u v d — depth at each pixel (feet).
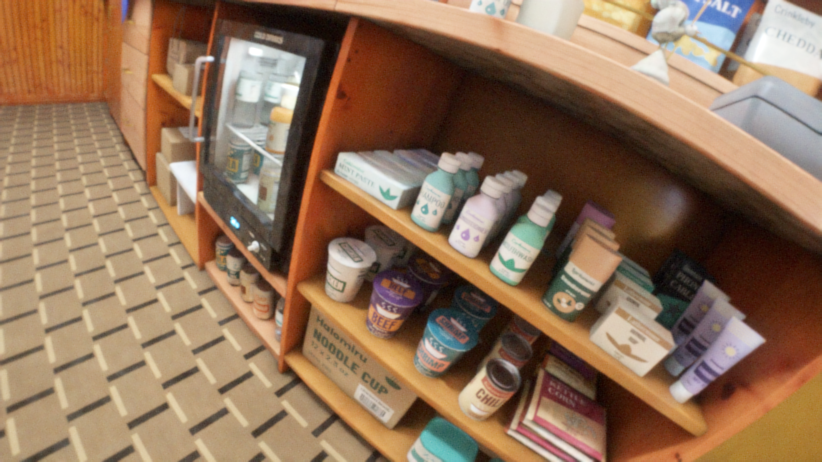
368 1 1.050
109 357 1.914
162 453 1.579
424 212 1.416
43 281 2.051
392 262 2.279
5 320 1.592
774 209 0.639
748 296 1.019
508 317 2.550
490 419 1.614
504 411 1.691
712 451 1.934
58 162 3.505
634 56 1.161
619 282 1.282
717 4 0.971
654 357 0.973
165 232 3.418
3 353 1.418
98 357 1.860
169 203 3.770
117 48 4.005
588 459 1.301
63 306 1.999
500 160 2.297
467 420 1.568
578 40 1.287
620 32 1.151
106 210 3.224
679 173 1.409
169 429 1.740
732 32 0.984
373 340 1.865
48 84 4.745
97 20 4.929
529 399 1.604
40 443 1.183
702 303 1.134
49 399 1.409
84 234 2.750
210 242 3.108
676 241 1.702
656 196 1.723
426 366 1.709
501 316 2.529
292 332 2.347
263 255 2.101
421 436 1.857
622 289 1.281
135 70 3.316
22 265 2.031
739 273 1.162
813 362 0.564
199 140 2.246
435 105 2.209
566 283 1.141
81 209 3.017
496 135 2.260
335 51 1.427
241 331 2.782
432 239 1.394
